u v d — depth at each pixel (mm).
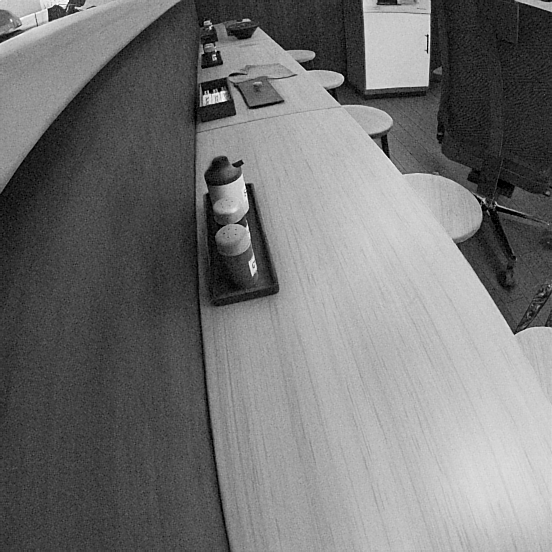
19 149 83
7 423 88
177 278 403
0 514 66
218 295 494
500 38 768
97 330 180
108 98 250
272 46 1484
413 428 348
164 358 288
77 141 188
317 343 434
